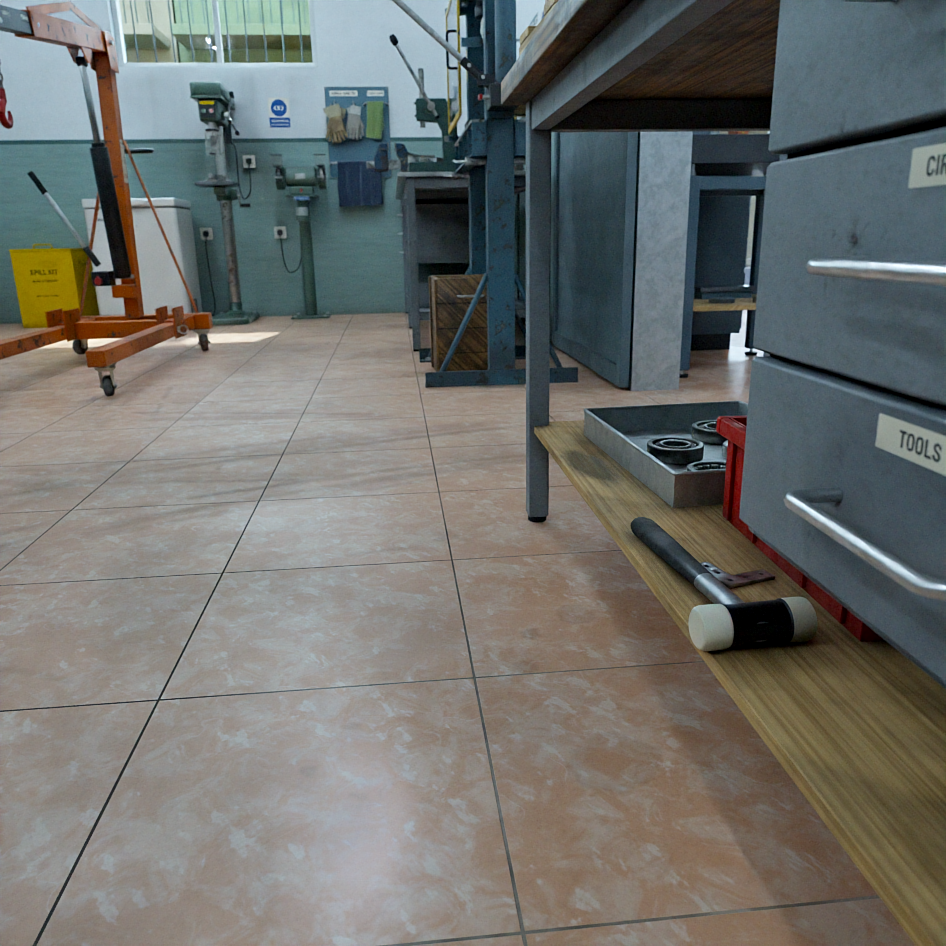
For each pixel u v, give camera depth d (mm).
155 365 3768
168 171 5792
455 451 2142
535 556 1427
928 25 369
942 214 365
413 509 1688
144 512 1702
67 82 5568
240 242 5978
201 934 660
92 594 1307
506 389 3004
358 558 1434
